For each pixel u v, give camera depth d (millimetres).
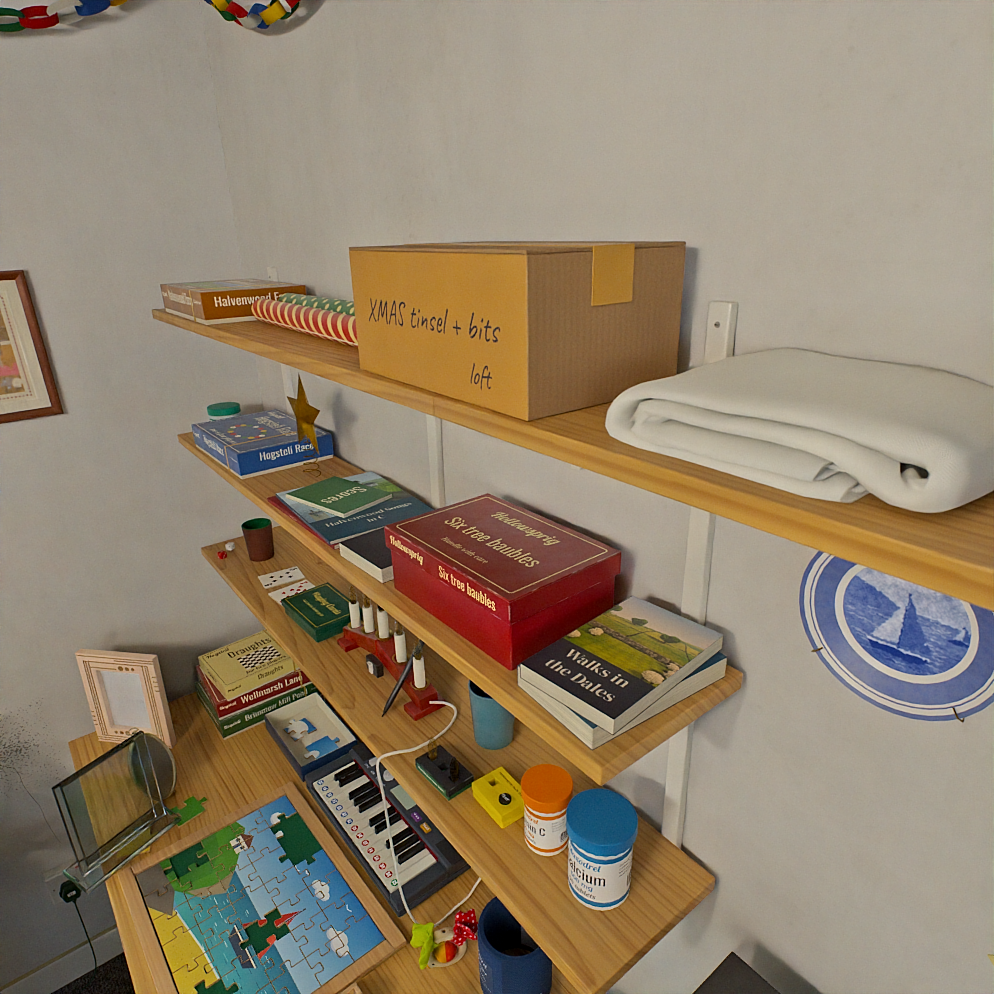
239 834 1323
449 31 817
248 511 1756
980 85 434
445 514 861
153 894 1207
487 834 857
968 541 327
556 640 729
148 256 1457
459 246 632
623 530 791
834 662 591
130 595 1631
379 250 669
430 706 1069
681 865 809
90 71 1311
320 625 1261
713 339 619
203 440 1396
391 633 1147
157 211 1445
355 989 1012
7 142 1265
